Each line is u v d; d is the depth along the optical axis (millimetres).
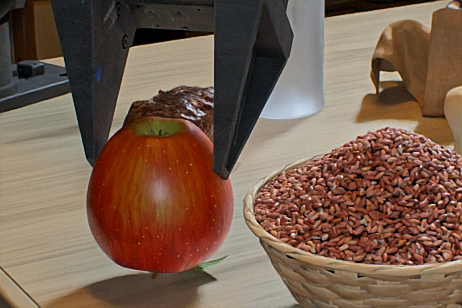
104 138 712
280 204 647
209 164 684
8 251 765
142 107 895
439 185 627
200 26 734
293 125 980
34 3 2490
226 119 674
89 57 688
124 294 705
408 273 589
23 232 792
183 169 674
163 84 1094
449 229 614
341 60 1154
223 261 744
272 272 728
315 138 950
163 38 2644
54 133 975
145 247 677
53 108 1036
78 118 698
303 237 619
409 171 629
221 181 689
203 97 894
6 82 1033
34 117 1014
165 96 900
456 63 977
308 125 979
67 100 1056
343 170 640
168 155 675
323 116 1000
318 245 611
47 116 1016
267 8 663
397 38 1016
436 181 626
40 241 778
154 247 677
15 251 765
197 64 1152
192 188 675
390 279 595
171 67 1145
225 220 693
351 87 1073
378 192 618
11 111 1030
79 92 695
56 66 1113
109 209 679
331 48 1194
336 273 604
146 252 679
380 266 592
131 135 685
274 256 632
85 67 690
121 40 724
